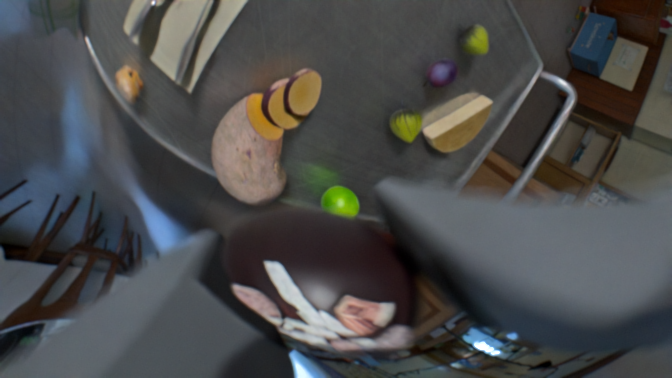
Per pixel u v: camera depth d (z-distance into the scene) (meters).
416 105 0.383
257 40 0.221
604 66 2.962
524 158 2.888
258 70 0.225
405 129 0.324
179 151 0.154
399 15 0.333
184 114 0.166
